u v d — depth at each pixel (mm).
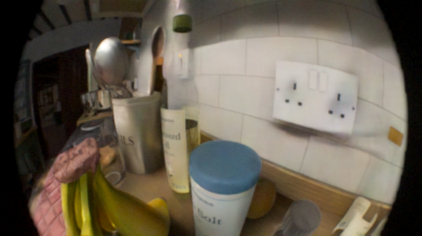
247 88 263
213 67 324
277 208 189
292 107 170
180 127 174
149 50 689
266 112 239
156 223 83
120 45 151
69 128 1355
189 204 211
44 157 776
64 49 948
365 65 68
